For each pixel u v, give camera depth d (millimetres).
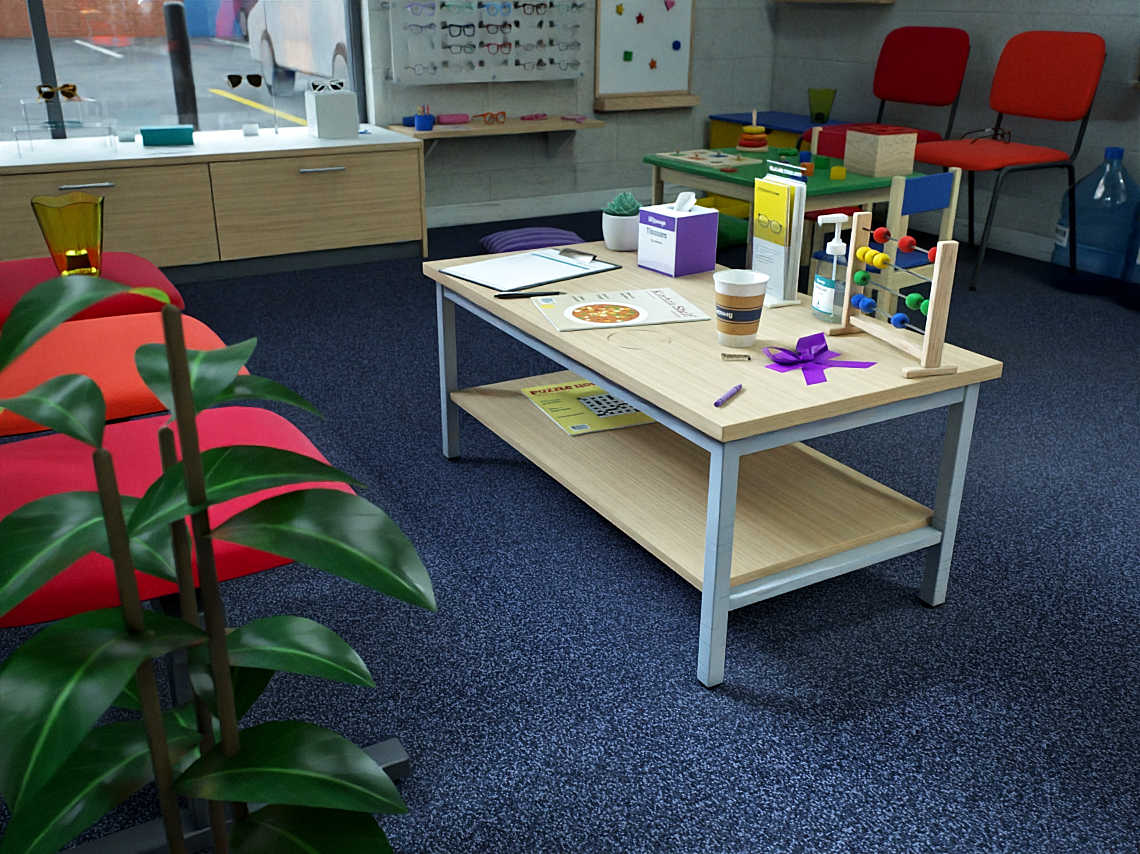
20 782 625
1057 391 2862
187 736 892
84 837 1350
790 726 1557
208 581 768
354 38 4416
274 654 867
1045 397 2819
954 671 1686
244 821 845
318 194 3945
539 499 2240
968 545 2067
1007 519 2170
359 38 4426
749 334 1739
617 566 1982
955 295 3753
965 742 1528
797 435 1546
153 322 1826
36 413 708
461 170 4746
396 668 1682
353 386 2866
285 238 3939
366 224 4074
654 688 1638
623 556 2017
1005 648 1746
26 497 1203
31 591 708
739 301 1708
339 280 3897
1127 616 1838
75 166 3513
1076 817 1393
